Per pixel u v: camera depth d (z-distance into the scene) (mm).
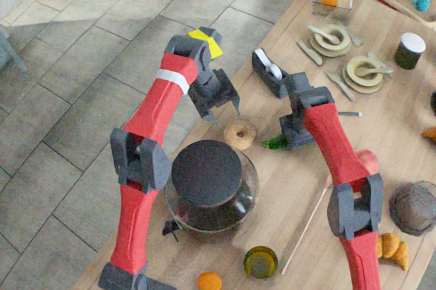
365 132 1021
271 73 1092
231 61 2339
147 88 2308
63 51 2558
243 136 1055
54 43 2610
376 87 1071
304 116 752
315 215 931
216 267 898
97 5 2751
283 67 1151
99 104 2294
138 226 727
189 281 888
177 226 897
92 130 2210
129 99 2285
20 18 2832
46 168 2125
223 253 912
